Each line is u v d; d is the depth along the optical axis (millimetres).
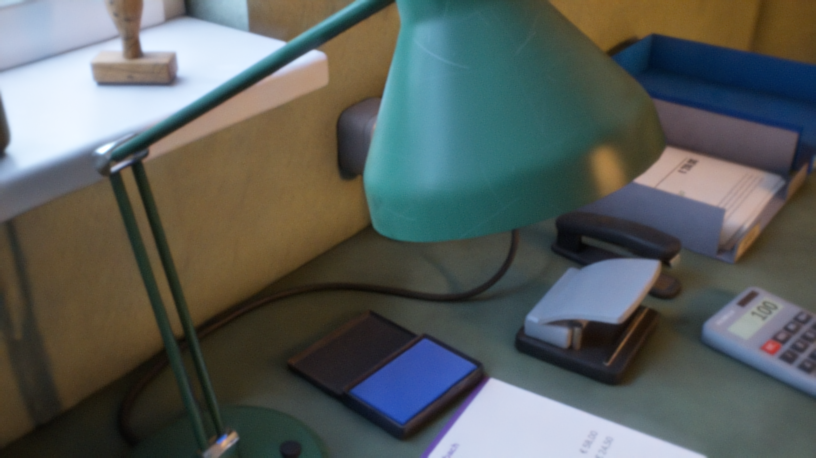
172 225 780
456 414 737
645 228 890
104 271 736
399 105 357
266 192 865
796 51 1991
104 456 698
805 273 923
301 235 930
